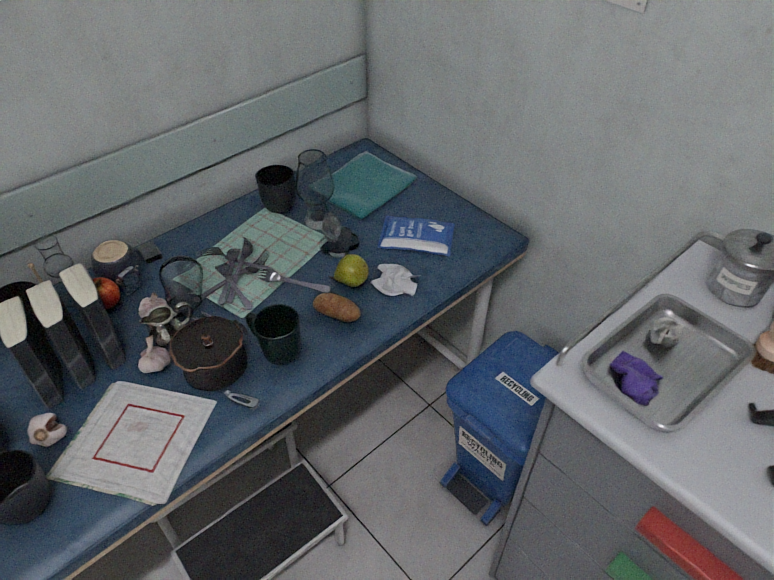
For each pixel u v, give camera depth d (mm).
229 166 1525
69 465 1037
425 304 1297
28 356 1026
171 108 1336
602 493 944
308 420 1902
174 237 1441
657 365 909
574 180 1300
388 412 1921
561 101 1229
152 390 1140
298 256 1391
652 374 896
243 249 1350
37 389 1076
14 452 961
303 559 1612
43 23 1090
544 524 1133
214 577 1420
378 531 1662
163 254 1400
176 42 1265
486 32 1287
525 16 1197
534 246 1492
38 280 1250
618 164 1200
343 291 1320
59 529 964
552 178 1344
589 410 859
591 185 1273
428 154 1629
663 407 859
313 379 1161
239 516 1518
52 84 1152
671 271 1052
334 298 1227
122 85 1239
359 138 1788
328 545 1637
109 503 992
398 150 1721
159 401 1122
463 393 1478
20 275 1315
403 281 1310
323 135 1684
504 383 1493
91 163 1270
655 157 1134
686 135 1070
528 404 1452
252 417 1102
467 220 1484
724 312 987
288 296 1309
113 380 1161
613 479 905
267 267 1336
